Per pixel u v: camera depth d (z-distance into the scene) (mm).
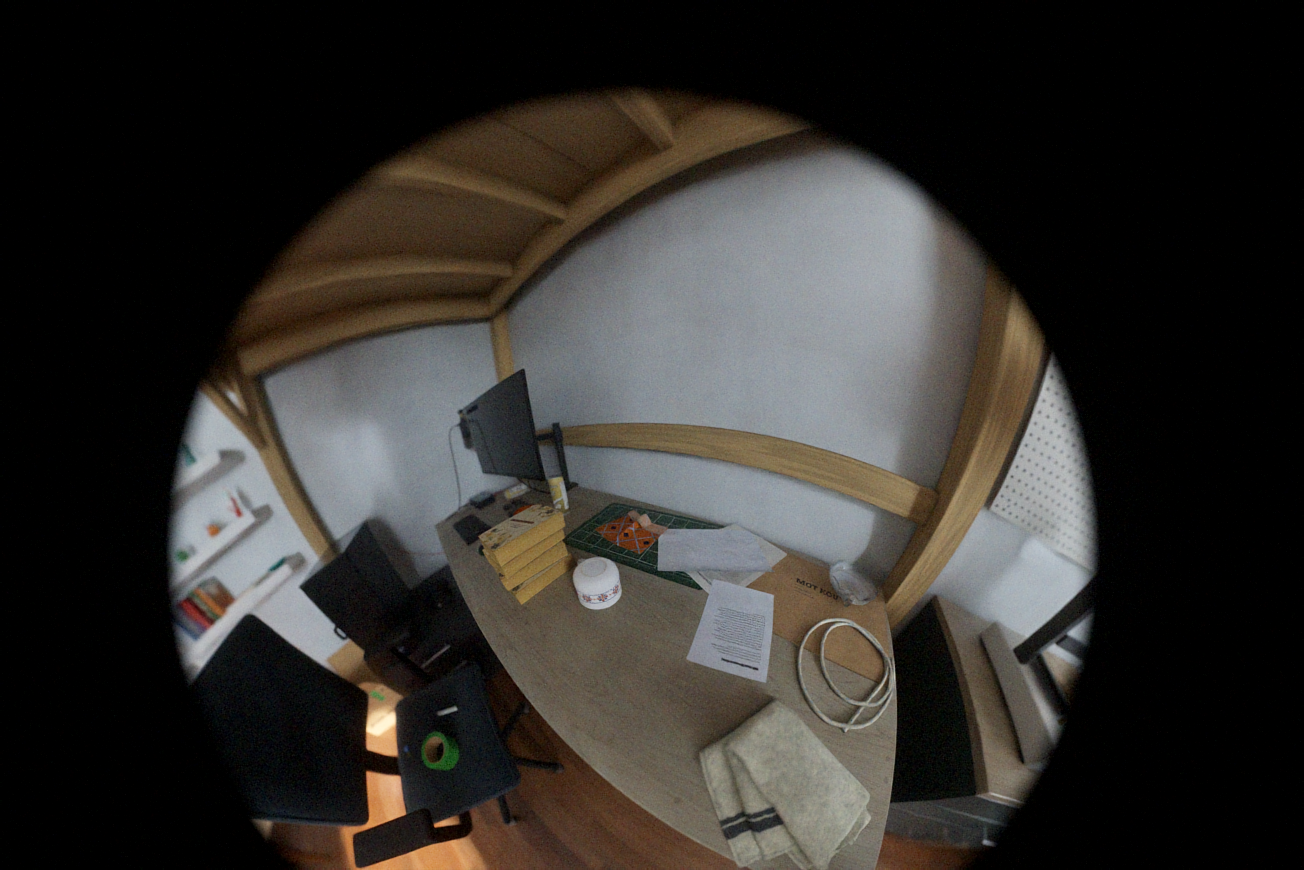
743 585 472
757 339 352
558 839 400
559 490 756
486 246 260
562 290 513
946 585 252
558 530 494
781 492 543
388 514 754
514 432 620
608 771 216
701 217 173
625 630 414
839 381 290
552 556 515
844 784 120
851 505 414
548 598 492
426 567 1018
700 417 580
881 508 354
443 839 147
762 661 327
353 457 509
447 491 1007
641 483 869
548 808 504
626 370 622
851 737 177
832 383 304
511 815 429
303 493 325
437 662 679
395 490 752
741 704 276
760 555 549
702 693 302
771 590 451
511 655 371
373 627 445
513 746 711
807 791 132
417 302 350
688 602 457
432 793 245
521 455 665
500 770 356
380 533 738
